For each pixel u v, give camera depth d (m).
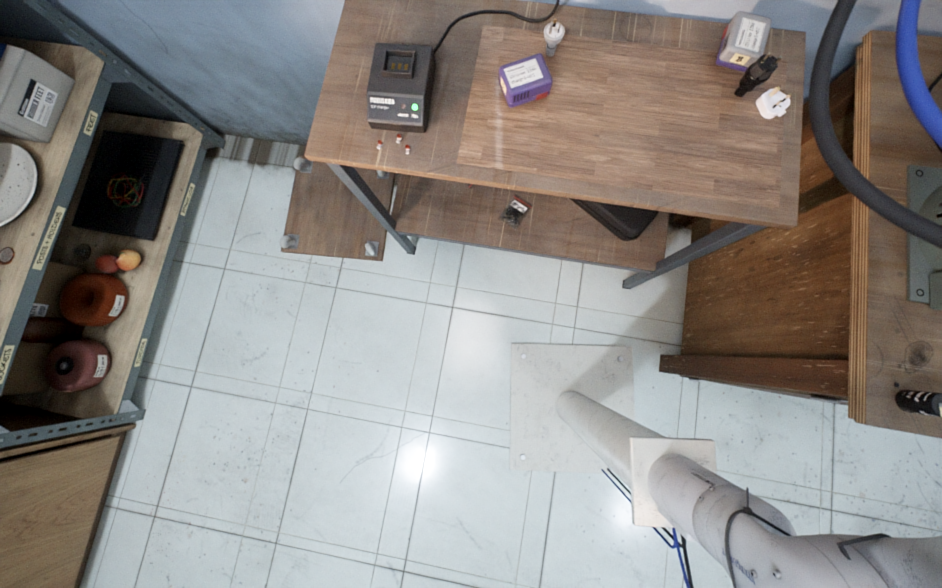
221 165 1.658
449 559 1.365
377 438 1.444
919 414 0.605
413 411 1.454
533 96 0.712
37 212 1.078
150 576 1.399
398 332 1.506
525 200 1.246
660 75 0.741
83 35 1.096
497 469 1.407
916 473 1.345
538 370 1.447
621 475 0.701
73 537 1.301
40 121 1.081
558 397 1.428
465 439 1.429
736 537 0.387
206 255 1.593
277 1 0.912
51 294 1.367
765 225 0.702
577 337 1.473
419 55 0.714
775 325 0.932
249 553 1.397
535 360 1.453
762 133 0.713
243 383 1.499
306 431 1.459
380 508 1.403
